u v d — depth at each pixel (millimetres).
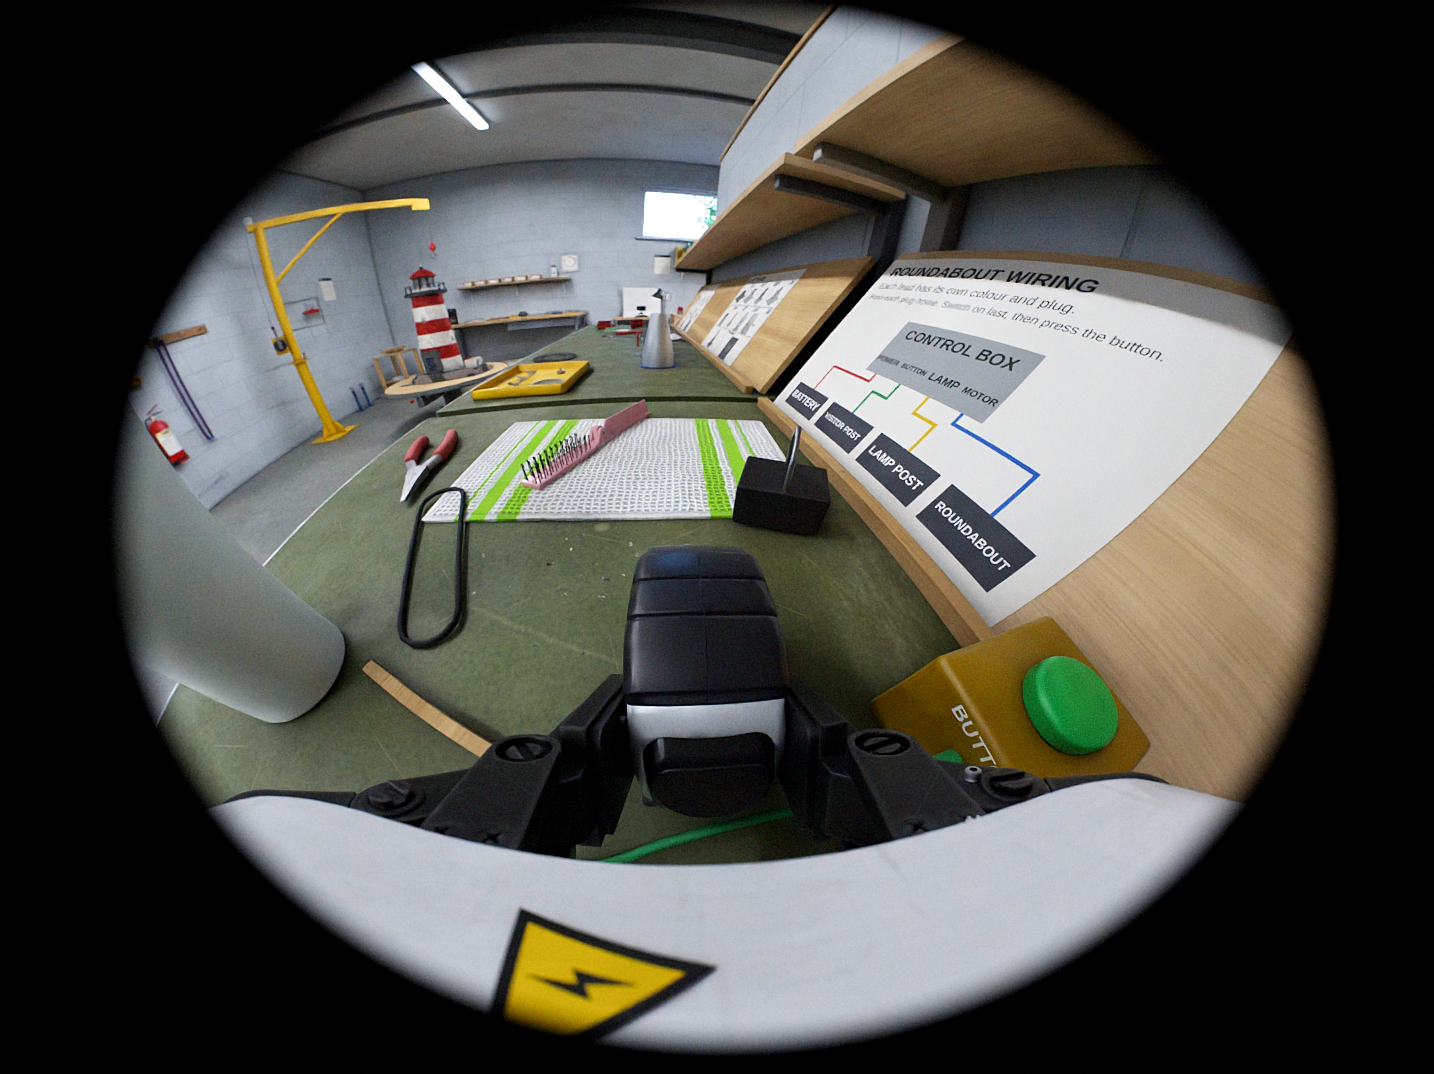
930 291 268
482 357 3853
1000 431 189
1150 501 105
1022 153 117
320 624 104
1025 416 175
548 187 2454
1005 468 182
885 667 149
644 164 2484
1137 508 111
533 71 746
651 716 61
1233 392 67
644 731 60
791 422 377
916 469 242
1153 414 106
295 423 1952
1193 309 78
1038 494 160
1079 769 55
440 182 1980
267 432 1643
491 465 271
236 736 58
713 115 1534
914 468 244
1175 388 95
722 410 436
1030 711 71
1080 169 109
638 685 62
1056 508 149
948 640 163
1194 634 74
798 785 54
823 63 276
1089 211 128
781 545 220
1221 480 75
